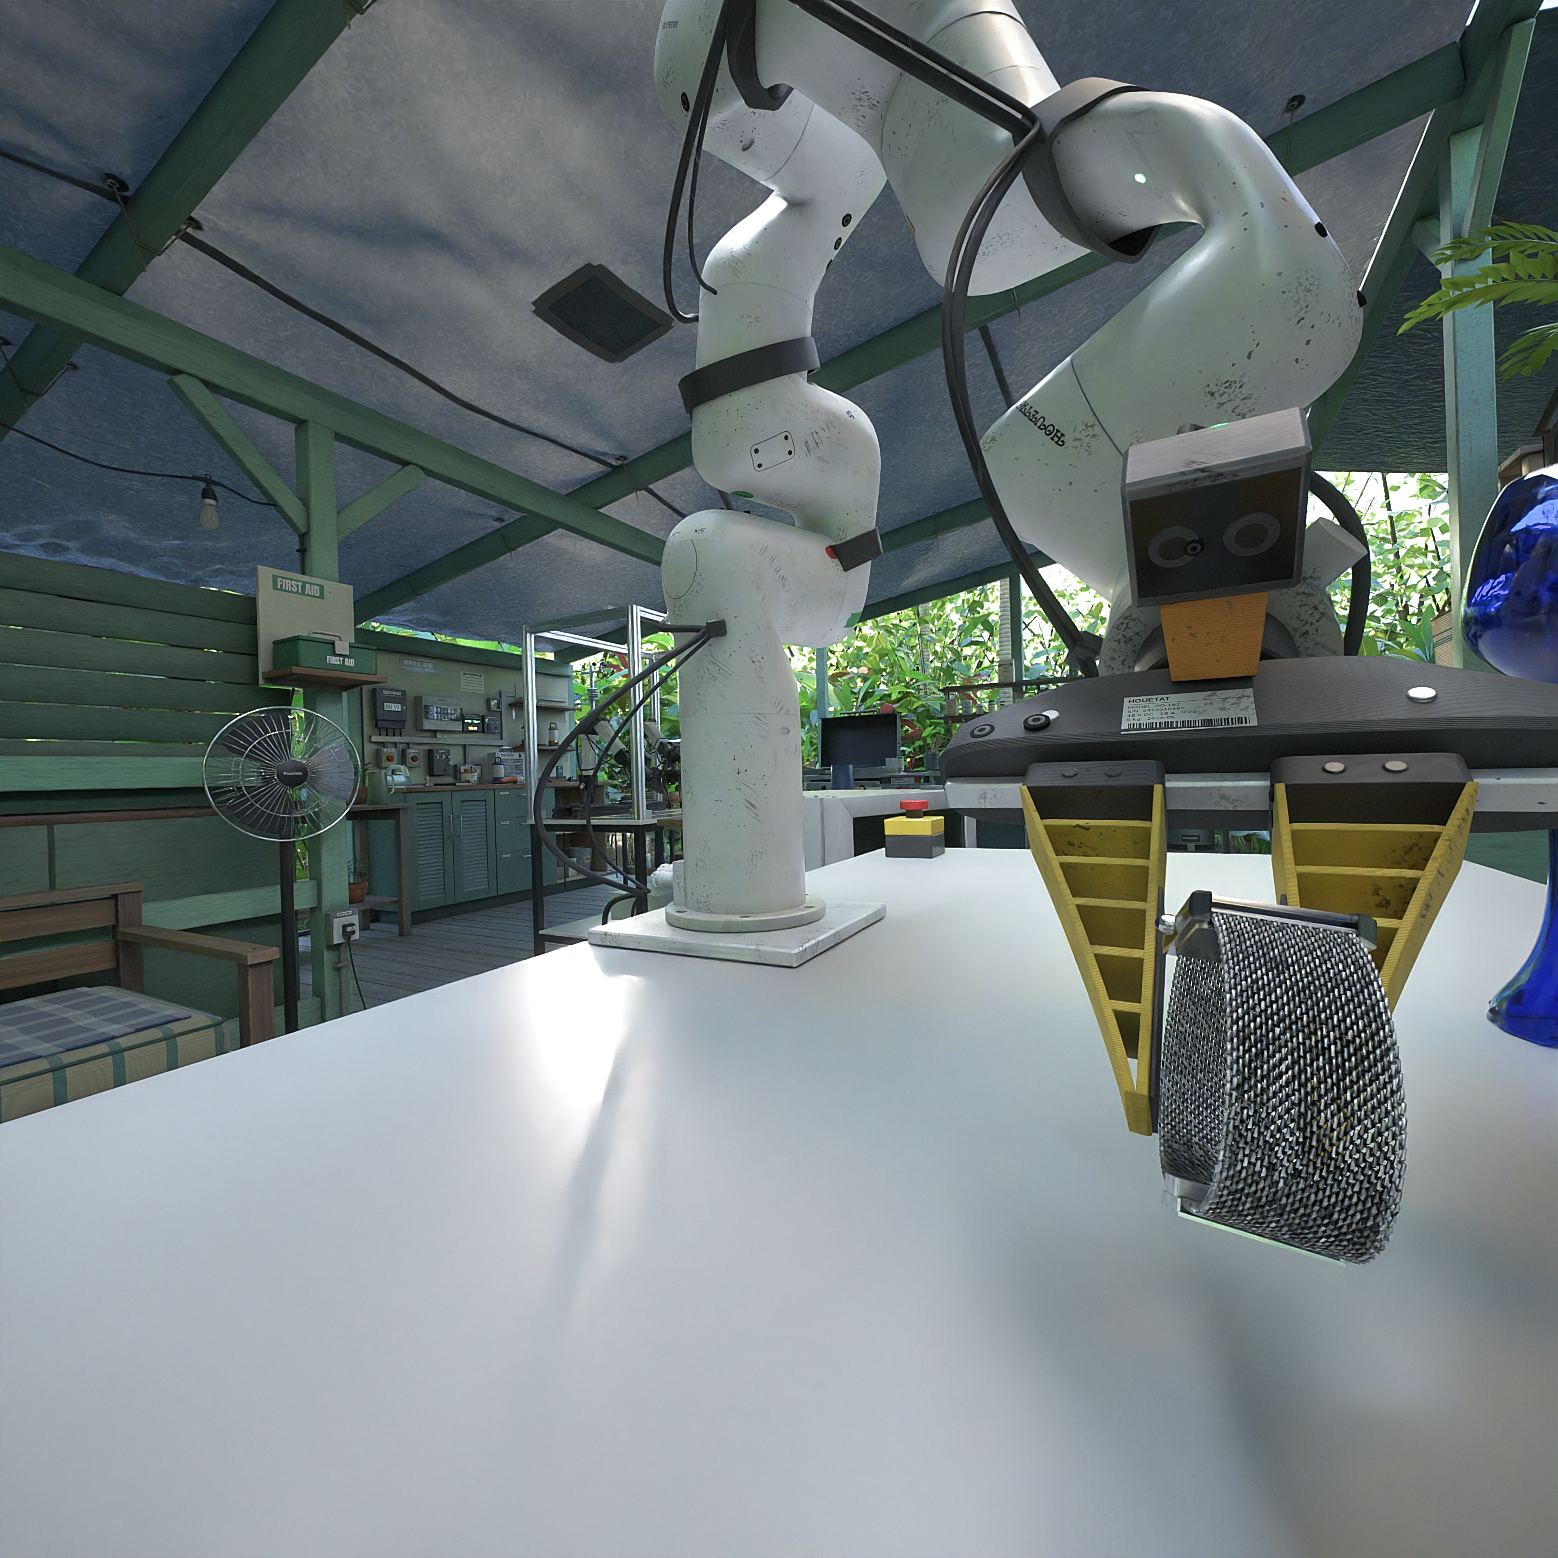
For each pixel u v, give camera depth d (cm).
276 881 237.1
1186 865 83.1
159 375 241.6
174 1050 146.6
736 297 48.8
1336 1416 12.9
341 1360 14.9
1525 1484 11.6
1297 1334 14.8
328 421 246.4
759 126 42.9
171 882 212.0
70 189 178.6
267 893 227.3
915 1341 14.9
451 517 368.5
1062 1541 11.0
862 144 45.7
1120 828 18.8
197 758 211.7
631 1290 16.7
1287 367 24.7
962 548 525.4
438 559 421.3
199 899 211.3
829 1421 13.1
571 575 461.9
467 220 199.7
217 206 190.0
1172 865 83.5
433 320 234.7
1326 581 23.2
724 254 49.0
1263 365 24.7
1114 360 27.2
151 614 207.9
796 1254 17.7
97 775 191.8
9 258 178.4
